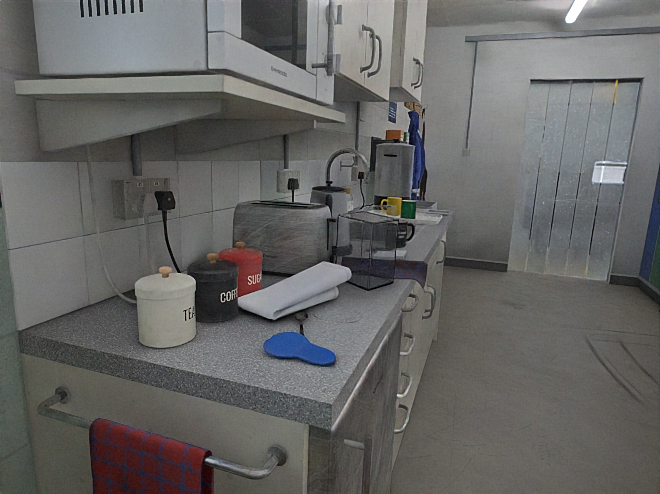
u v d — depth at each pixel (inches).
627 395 93.77
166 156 43.63
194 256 49.15
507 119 181.54
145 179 38.90
